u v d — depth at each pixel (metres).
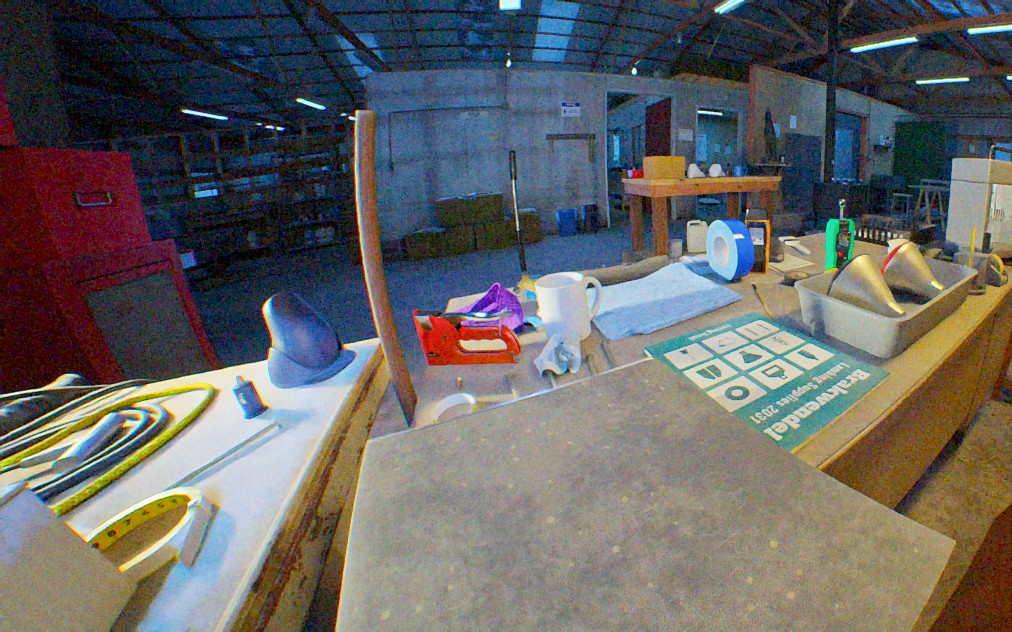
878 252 1.104
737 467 0.209
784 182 5.571
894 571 0.134
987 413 1.273
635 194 2.834
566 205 4.617
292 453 0.110
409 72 2.638
